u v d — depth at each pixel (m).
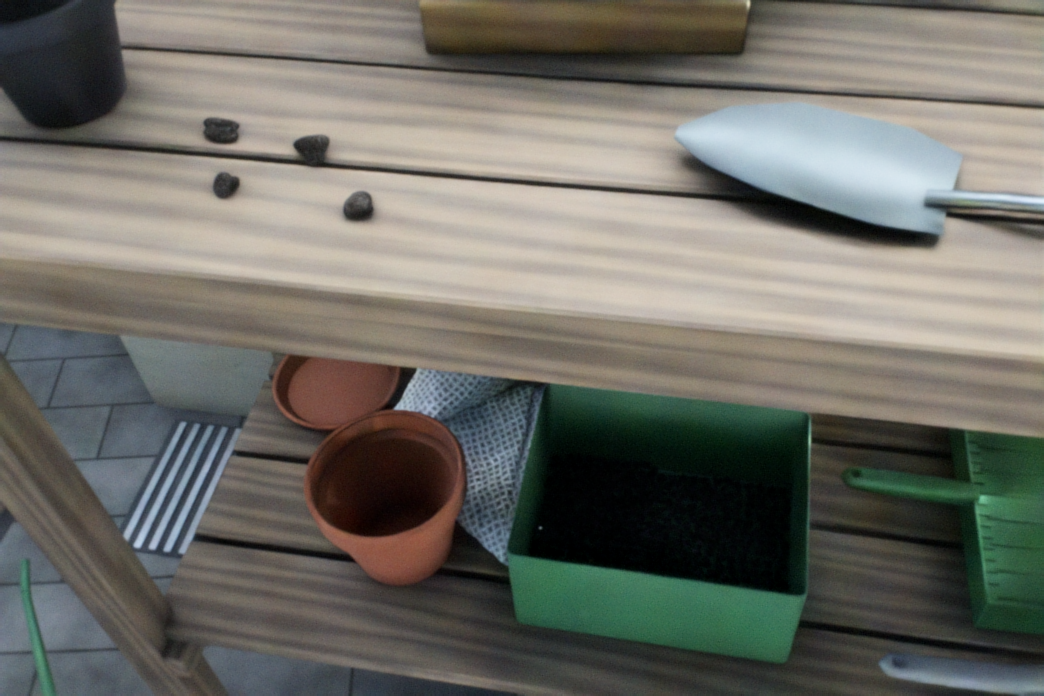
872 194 0.556
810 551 1.056
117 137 0.629
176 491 1.478
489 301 0.526
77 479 0.864
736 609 0.918
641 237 0.551
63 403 1.599
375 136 0.618
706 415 1.039
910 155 0.564
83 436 1.556
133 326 0.628
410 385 1.137
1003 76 0.625
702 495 1.096
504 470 1.093
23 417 0.786
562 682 0.980
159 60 0.681
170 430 1.553
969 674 0.891
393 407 1.203
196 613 1.046
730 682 0.972
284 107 0.641
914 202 0.554
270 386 1.233
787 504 1.085
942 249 0.534
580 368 0.581
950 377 0.505
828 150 0.571
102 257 0.561
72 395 1.608
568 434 1.106
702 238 0.548
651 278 0.531
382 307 0.542
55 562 0.909
